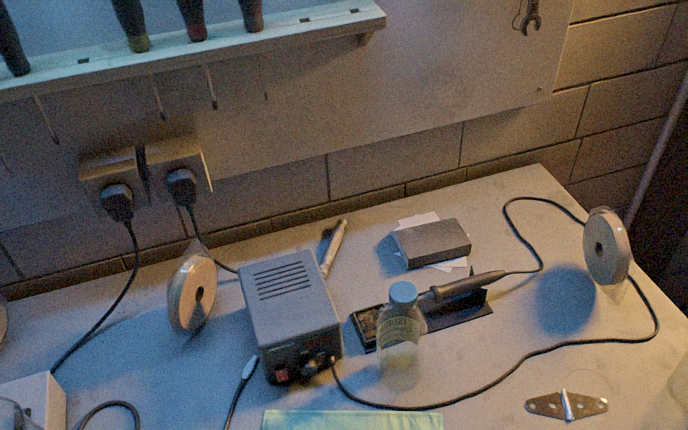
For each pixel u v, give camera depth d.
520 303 0.835
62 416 0.713
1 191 0.744
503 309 0.829
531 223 0.954
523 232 0.939
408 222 0.963
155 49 0.648
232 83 0.751
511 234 0.937
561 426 0.699
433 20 0.789
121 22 0.614
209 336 0.813
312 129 0.844
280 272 0.775
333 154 0.919
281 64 0.757
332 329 0.714
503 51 0.866
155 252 0.932
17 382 0.698
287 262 0.788
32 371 0.782
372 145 0.933
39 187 0.759
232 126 0.795
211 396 0.745
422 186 1.039
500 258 0.900
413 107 0.880
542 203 0.988
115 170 0.728
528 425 0.701
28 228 0.822
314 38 0.680
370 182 0.988
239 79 0.751
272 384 0.754
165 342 0.808
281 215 0.973
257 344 0.694
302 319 0.717
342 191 0.980
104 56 0.640
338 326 0.717
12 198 0.756
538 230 0.941
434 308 0.829
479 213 0.976
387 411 0.719
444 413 0.716
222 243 0.968
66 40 0.647
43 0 0.612
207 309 0.823
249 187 0.907
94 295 0.875
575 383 0.740
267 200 0.938
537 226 0.948
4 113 0.679
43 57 0.644
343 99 0.827
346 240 0.940
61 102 0.692
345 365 0.771
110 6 0.639
